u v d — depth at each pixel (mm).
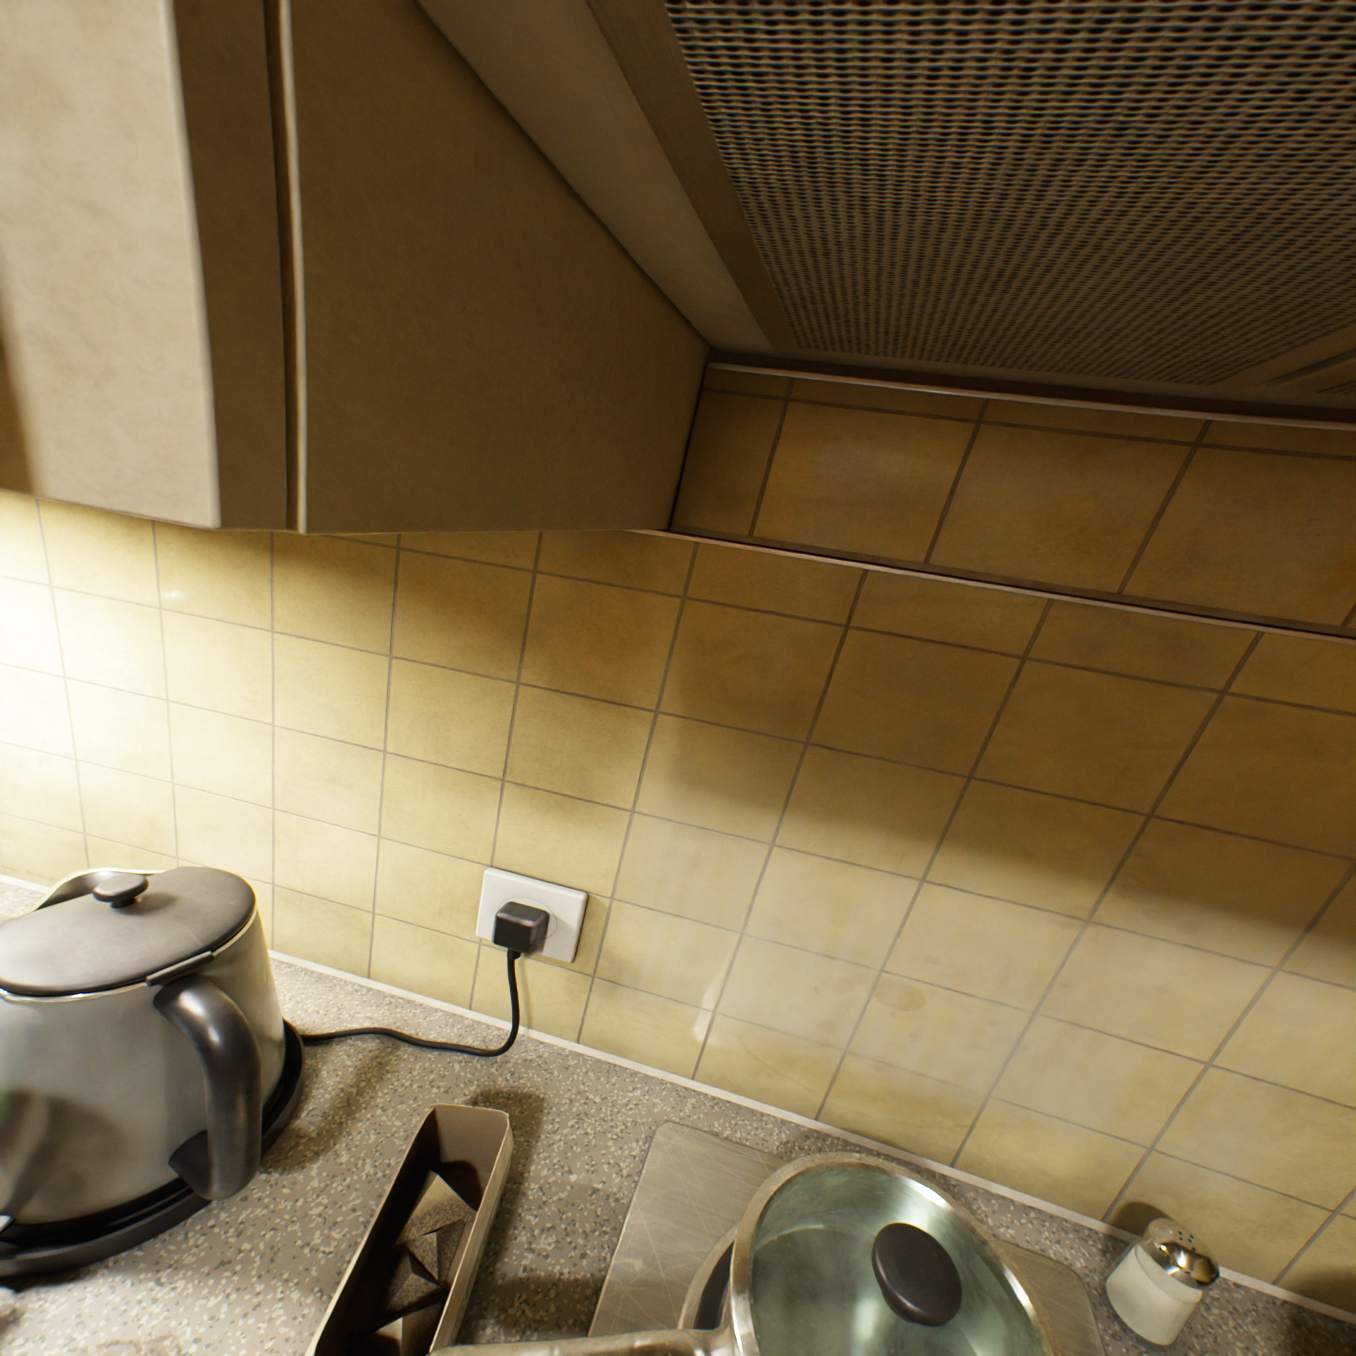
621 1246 438
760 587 411
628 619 439
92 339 124
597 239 229
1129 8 105
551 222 202
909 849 445
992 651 391
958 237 182
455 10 135
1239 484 337
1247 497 338
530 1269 425
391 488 172
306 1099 506
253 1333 383
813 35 118
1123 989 442
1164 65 115
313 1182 455
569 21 132
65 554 534
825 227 187
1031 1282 459
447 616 471
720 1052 544
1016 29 111
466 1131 458
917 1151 527
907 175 155
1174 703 377
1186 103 123
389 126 141
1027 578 374
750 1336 341
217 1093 354
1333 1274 473
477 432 199
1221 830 394
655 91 140
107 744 596
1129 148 136
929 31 114
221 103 113
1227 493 339
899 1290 335
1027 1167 507
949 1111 508
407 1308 397
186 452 127
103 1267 403
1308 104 120
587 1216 456
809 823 456
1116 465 346
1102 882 421
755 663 428
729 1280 364
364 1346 364
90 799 625
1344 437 322
